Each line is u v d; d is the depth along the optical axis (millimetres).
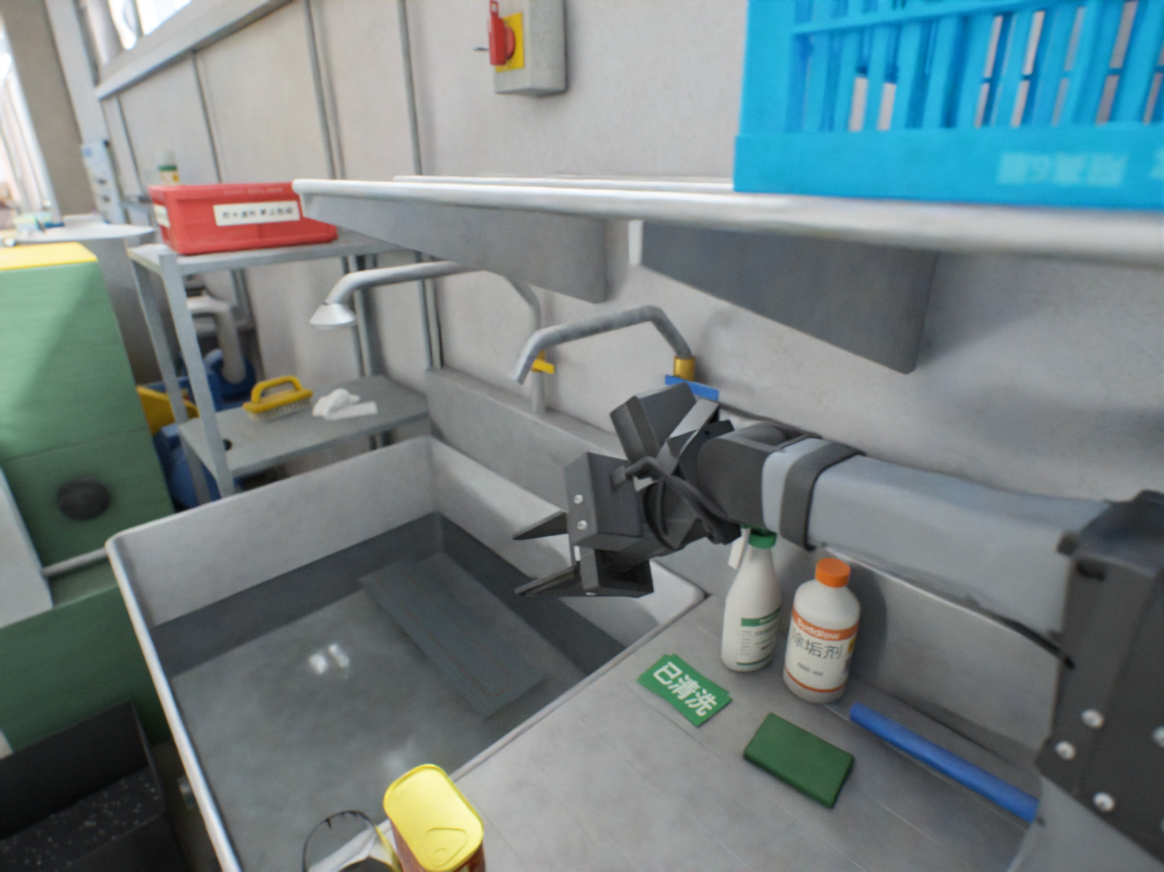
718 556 915
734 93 762
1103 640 249
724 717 733
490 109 1112
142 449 1556
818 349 774
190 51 2179
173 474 1701
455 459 1424
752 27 292
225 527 1226
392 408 1520
